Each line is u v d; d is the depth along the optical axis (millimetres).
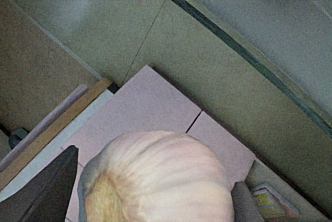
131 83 1355
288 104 1271
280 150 1465
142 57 1561
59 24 1746
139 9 1368
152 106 1340
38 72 2267
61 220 85
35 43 2027
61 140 1516
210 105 1526
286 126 1352
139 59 1582
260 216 78
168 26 1347
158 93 1389
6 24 2092
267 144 1487
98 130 1177
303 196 1540
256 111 1393
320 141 1295
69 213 973
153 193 73
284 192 1495
